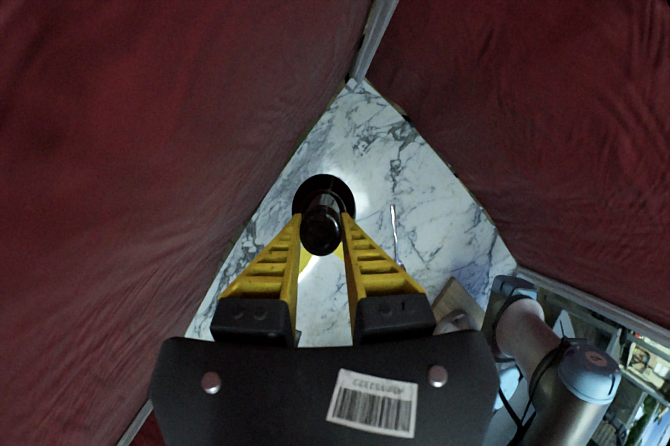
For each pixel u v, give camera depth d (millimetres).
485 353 55
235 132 170
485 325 329
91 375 107
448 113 323
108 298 112
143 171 89
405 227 461
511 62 164
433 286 479
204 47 83
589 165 146
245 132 189
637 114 54
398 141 444
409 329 71
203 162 146
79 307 78
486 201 442
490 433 1261
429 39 232
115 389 160
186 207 158
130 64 51
